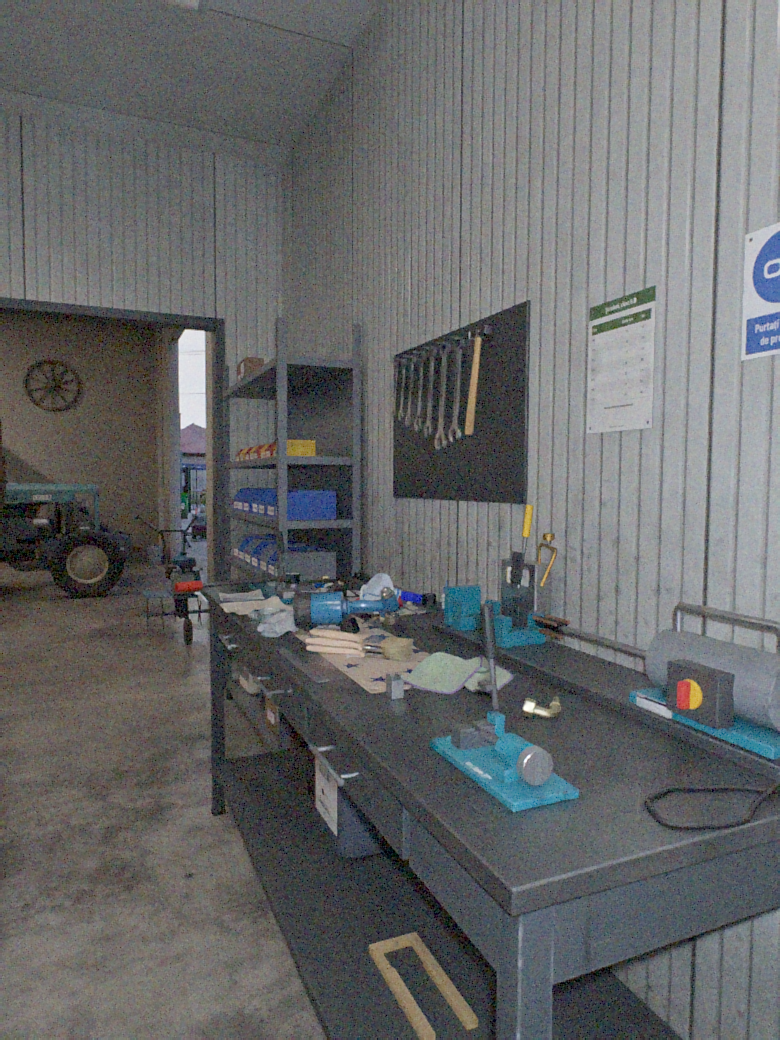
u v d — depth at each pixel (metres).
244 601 2.318
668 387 1.424
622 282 1.541
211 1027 1.622
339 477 3.207
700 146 1.339
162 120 3.673
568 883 0.712
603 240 1.595
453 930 1.670
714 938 1.344
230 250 4.103
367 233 2.933
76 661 4.896
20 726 3.598
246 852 2.388
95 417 12.432
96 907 2.076
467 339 2.150
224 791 2.444
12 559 7.740
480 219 2.091
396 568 2.719
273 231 4.199
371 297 2.905
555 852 0.754
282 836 2.108
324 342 3.495
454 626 1.809
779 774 0.933
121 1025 1.627
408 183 2.551
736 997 1.300
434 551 2.414
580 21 1.654
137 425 12.723
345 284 3.194
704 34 1.325
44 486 7.739
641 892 0.805
